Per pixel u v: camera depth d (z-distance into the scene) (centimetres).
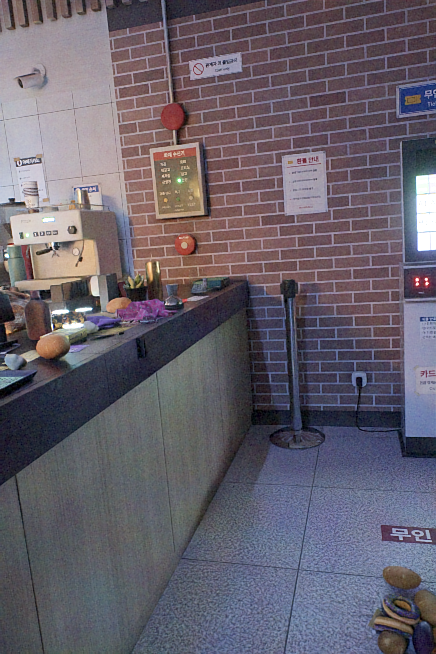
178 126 292.8
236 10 278.4
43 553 108.1
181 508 190.2
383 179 275.7
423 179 240.5
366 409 302.1
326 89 274.4
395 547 189.3
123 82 301.9
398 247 280.3
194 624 159.5
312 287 296.5
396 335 289.6
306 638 150.5
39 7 304.2
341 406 305.6
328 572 178.6
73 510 119.7
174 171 296.6
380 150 273.3
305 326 301.9
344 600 164.6
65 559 115.9
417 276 244.2
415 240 242.3
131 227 318.1
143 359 155.7
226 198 299.4
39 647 105.9
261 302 306.0
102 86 305.6
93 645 126.7
